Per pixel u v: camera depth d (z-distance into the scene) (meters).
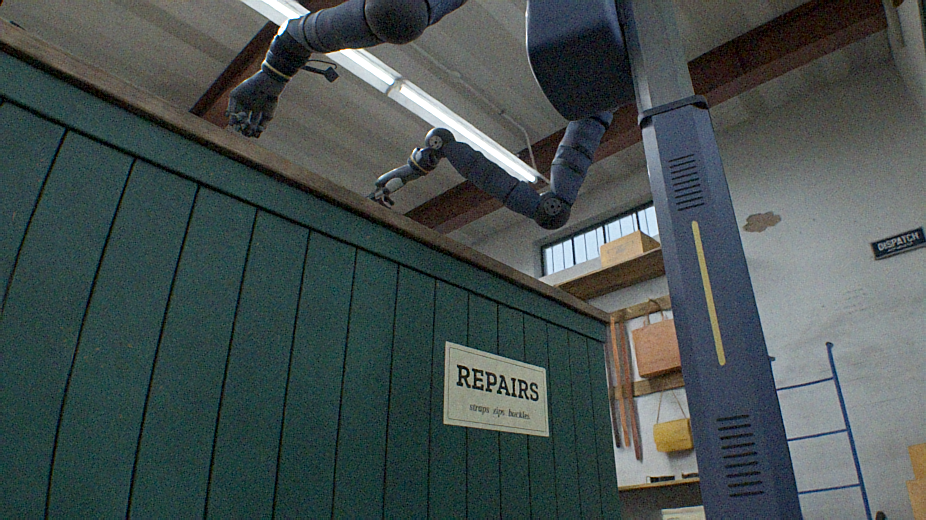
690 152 0.807
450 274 1.179
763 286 3.554
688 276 0.732
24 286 0.552
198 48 3.018
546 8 0.969
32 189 0.584
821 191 3.524
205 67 3.156
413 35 0.782
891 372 2.941
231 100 0.968
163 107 0.742
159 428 0.640
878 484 2.795
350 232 0.991
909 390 2.856
